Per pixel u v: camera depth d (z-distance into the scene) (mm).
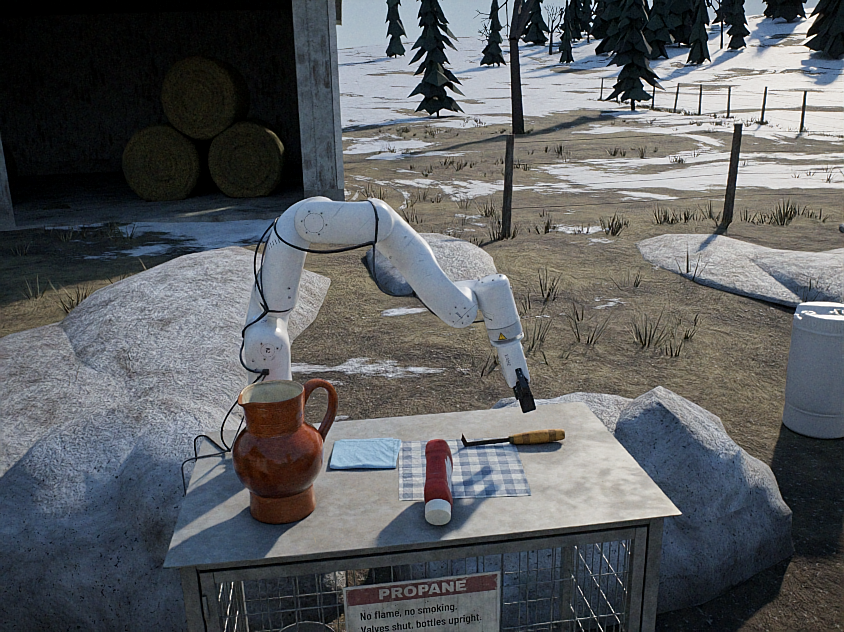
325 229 1472
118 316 5463
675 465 2622
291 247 1549
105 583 2315
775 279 6432
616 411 2915
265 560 1347
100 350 4854
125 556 2338
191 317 5377
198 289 5955
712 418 2865
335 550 1329
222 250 7822
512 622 2427
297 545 1346
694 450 2636
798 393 3872
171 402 2759
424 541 1350
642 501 1461
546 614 2489
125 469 2466
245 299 5875
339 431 1807
